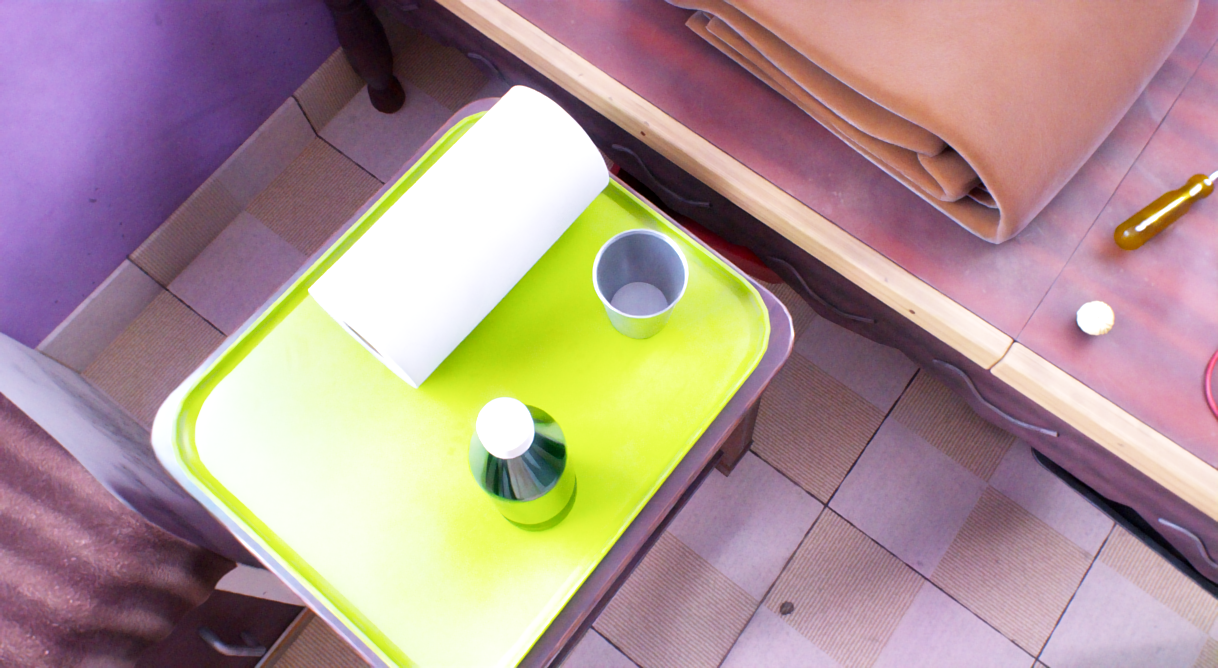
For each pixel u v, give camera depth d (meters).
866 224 0.864
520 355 0.821
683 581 1.267
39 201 1.131
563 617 0.755
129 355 1.367
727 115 0.900
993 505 1.300
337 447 0.795
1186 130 0.894
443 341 0.750
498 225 0.750
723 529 1.288
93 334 1.330
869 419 1.338
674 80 0.912
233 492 0.783
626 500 0.781
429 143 0.891
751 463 1.317
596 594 0.761
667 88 0.909
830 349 1.370
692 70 0.916
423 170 0.874
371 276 0.725
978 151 0.779
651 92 0.908
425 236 0.735
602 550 0.759
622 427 0.800
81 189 1.172
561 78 0.932
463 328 0.763
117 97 1.135
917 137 0.817
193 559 0.792
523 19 0.933
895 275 0.847
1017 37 0.803
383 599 0.756
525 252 0.773
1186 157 0.885
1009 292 0.843
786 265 0.996
